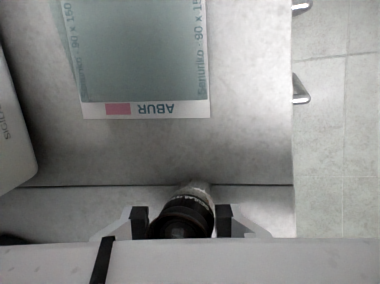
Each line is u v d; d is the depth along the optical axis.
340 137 1.050
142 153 0.218
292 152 0.193
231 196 0.212
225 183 0.210
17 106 0.212
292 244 0.140
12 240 0.267
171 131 0.208
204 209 0.183
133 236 0.182
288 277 0.122
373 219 1.113
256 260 0.130
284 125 0.188
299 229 1.191
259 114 0.190
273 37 0.175
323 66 0.995
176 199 0.187
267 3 0.170
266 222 0.212
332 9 0.943
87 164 0.232
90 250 0.139
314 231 1.179
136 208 0.190
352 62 0.973
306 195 1.142
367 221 1.120
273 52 0.177
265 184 0.204
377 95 0.987
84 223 0.251
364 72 0.975
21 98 0.227
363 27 0.940
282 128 0.189
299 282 0.119
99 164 0.230
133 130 0.214
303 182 1.129
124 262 0.131
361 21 0.936
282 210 0.206
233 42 0.180
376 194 1.083
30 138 0.237
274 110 0.187
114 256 0.135
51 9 0.201
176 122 0.205
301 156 1.101
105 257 0.129
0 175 0.197
